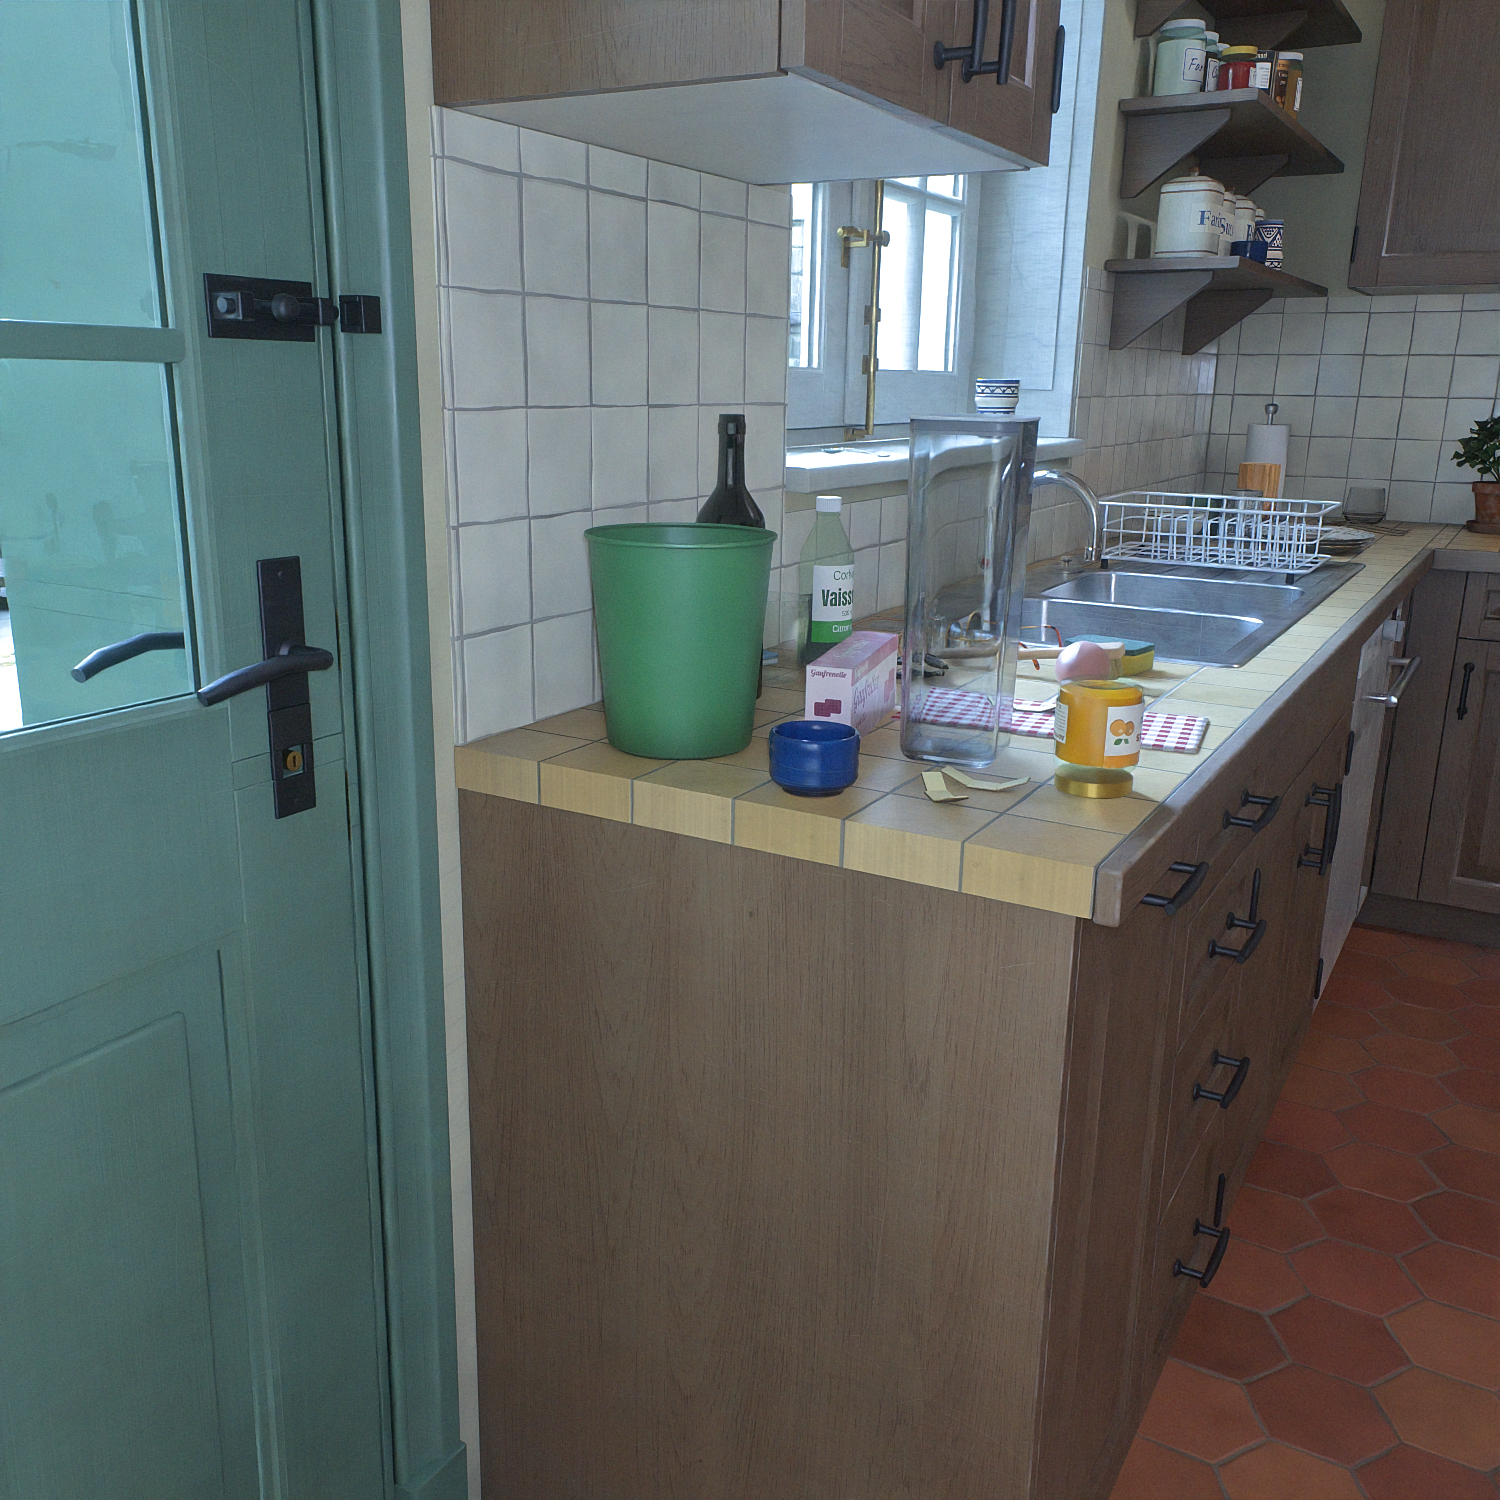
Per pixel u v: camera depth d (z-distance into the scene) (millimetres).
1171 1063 1445
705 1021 1229
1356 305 3539
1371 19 3403
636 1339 1357
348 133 1086
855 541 1978
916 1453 1215
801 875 1145
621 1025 1280
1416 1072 2624
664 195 1459
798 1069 1189
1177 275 2785
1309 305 3592
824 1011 1163
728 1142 1246
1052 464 2705
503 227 1254
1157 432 3314
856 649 1382
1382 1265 2051
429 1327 1385
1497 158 3044
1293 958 2213
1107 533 3077
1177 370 3388
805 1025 1176
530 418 1324
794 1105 1200
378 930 1241
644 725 1263
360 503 1146
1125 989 1215
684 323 1525
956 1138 1125
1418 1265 2054
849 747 1151
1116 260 2779
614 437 1444
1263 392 3690
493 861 1316
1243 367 3701
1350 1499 1626
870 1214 1184
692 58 1040
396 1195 1314
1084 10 2588
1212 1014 1623
